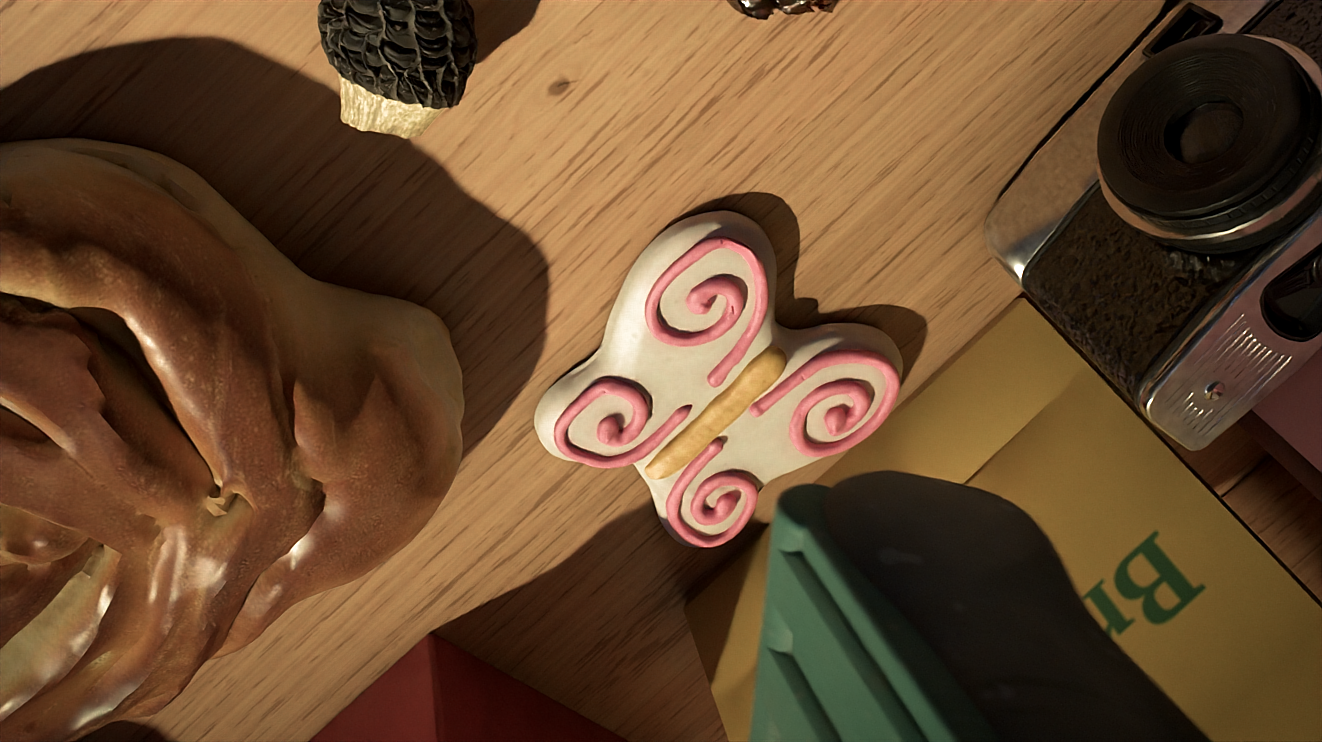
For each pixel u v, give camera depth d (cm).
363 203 27.8
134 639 25.7
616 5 27.7
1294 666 23.7
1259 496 39.5
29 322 22.0
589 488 32.8
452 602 33.0
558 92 28.1
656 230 30.3
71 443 22.5
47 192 22.8
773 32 29.1
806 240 31.7
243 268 24.9
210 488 24.8
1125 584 27.0
